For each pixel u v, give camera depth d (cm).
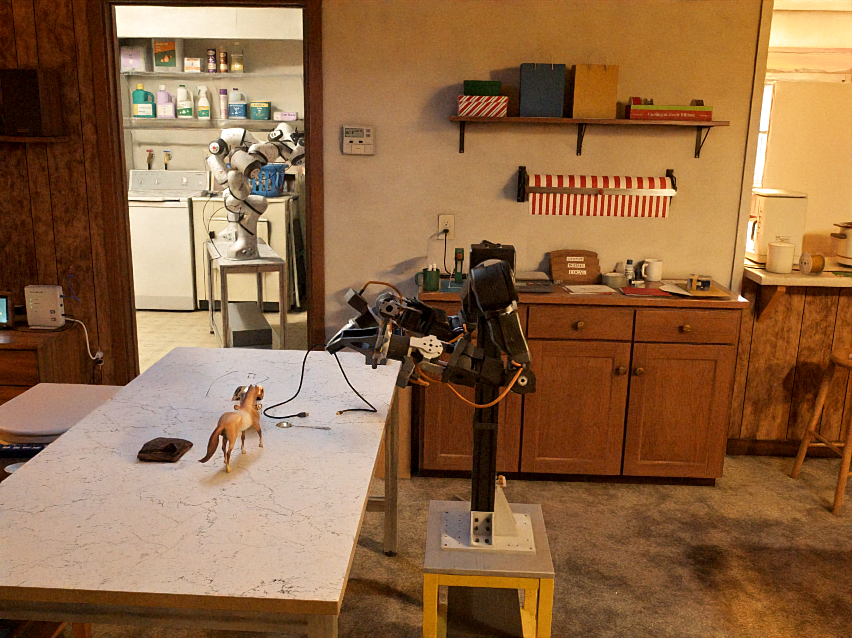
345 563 145.3
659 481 352.6
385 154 359.6
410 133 357.0
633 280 349.7
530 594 233.1
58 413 274.4
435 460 344.0
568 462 342.0
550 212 350.0
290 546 150.7
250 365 261.3
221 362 263.9
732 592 272.1
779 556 295.7
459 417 339.1
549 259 364.4
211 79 684.2
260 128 692.4
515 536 209.5
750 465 375.2
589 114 338.4
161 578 139.4
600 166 357.4
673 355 329.2
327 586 138.0
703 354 328.7
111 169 364.4
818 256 349.3
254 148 462.8
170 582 138.2
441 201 363.6
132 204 630.9
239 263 478.3
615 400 334.7
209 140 696.4
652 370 331.6
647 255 366.0
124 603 135.9
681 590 272.8
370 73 351.6
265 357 270.4
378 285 373.9
